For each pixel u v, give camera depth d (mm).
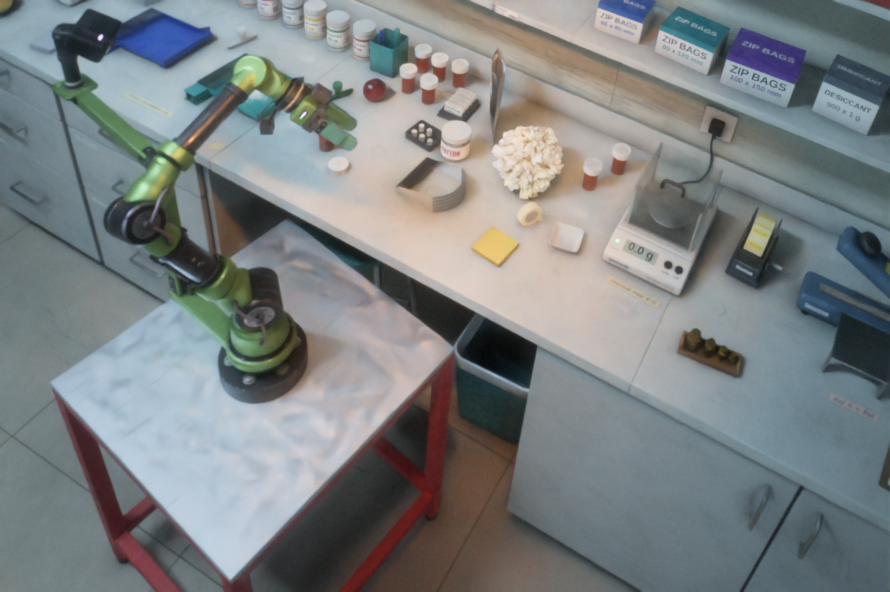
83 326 2411
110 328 2420
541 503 1972
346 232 1765
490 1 1828
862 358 1636
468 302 1685
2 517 1974
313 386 1625
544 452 1861
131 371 1591
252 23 2321
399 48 2191
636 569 1921
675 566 1841
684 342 1663
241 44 2236
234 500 1431
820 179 1954
